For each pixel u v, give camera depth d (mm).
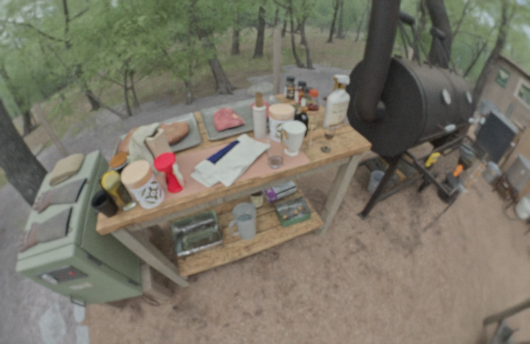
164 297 1132
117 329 990
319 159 761
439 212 1539
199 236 1297
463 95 868
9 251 1225
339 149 802
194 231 1323
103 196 597
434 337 812
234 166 732
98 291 708
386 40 610
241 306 1173
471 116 1028
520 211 1165
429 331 857
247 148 794
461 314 846
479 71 6255
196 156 801
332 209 1195
